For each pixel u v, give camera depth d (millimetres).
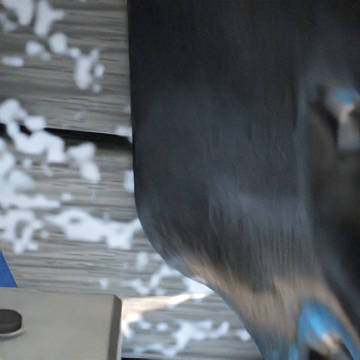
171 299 400
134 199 381
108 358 178
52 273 389
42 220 380
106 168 374
